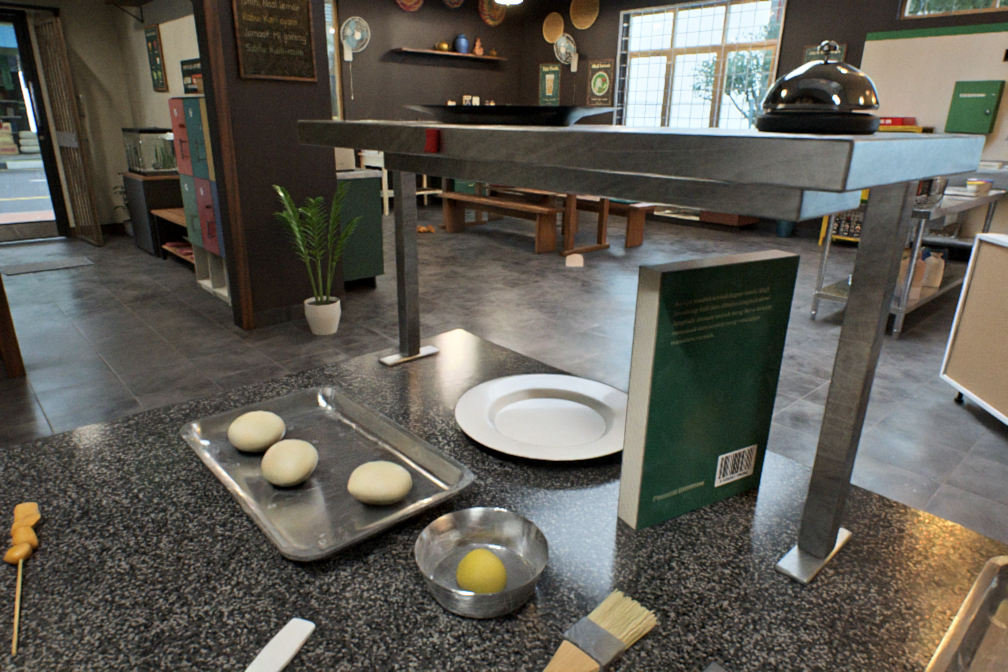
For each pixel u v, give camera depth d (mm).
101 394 2977
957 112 5971
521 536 554
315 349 3592
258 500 630
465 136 575
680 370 557
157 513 610
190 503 626
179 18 5085
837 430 518
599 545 575
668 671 444
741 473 648
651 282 526
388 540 576
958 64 6008
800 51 7013
